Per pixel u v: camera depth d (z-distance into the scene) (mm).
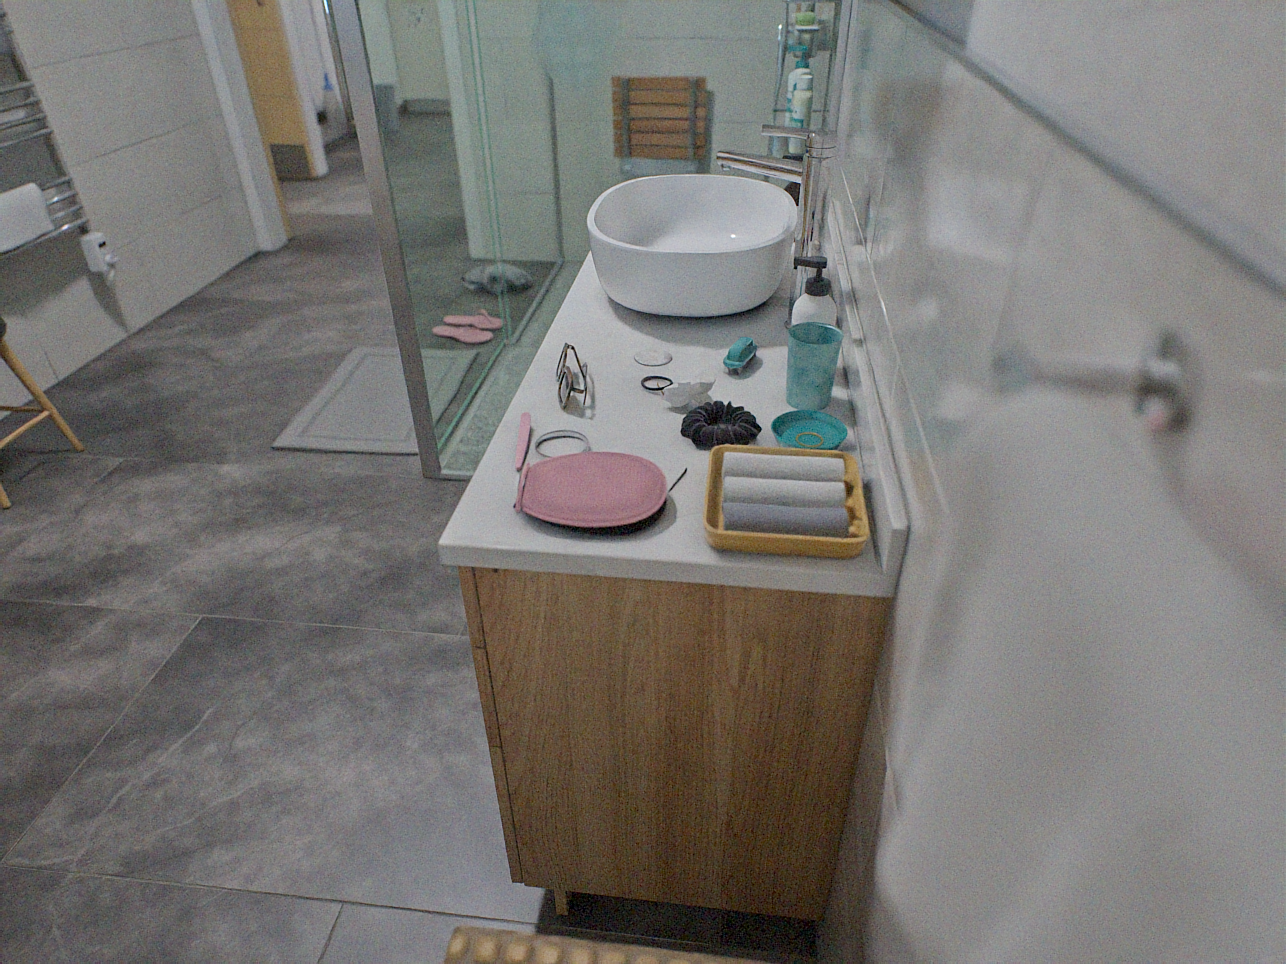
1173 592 207
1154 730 188
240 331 3191
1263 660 187
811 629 888
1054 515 248
